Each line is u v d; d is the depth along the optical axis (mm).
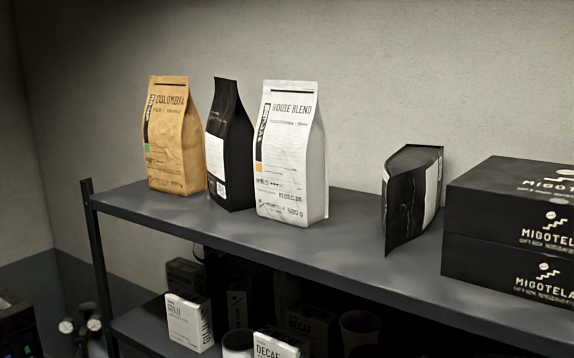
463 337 1059
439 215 952
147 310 1297
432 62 950
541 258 623
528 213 620
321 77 1111
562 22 800
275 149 903
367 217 954
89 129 1762
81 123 1785
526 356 879
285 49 1152
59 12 1693
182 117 1068
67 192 1983
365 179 1108
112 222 1828
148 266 1754
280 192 921
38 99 1938
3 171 1965
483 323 613
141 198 1114
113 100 1626
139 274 1805
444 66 938
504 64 872
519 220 629
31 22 1826
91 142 1776
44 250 2156
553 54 820
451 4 901
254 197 1023
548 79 835
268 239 867
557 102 835
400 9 962
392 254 793
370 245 829
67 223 2052
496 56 877
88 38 1625
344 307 1243
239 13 1209
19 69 1952
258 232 899
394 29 979
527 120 872
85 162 1837
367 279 716
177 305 1117
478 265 680
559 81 825
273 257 812
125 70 1546
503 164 767
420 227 853
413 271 735
